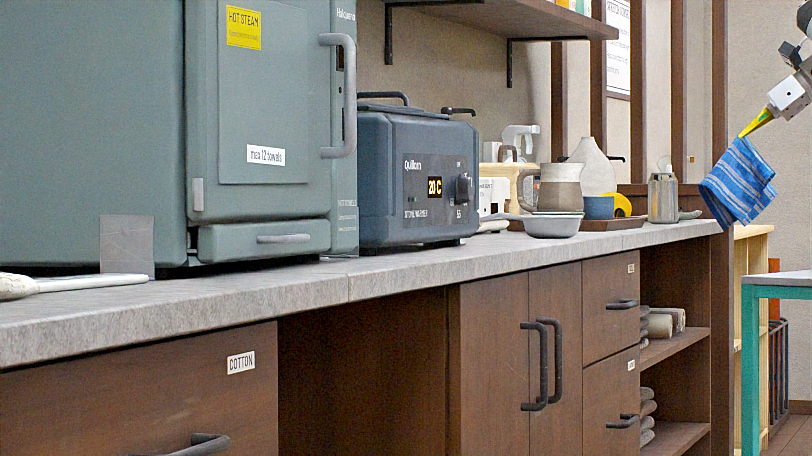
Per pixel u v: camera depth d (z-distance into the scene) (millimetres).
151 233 1709
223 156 1732
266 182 1835
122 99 1719
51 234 1749
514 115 4350
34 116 1751
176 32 1704
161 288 1577
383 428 2279
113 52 1720
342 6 2052
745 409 3430
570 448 2836
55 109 1743
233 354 1582
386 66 3437
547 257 2618
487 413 2373
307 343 2311
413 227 2313
